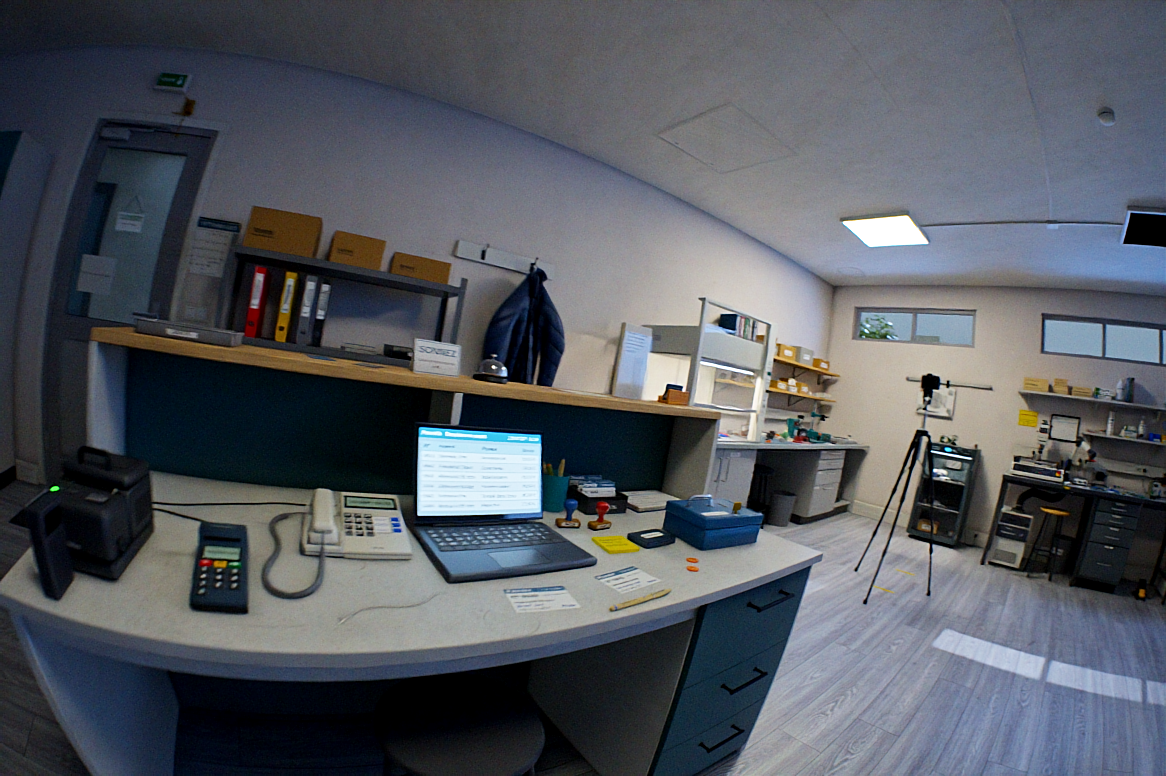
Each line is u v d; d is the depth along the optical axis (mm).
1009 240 2465
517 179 2703
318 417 899
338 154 2057
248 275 1868
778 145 2359
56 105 805
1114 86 691
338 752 772
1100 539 1852
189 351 588
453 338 2196
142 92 1234
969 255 3011
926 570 2683
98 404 481
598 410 1339
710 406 2893
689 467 1433
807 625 1935
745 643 893
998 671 1247
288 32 1497
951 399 3732
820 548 3194
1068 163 1343
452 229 2508
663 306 3486
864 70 1484
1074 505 2485
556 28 1646
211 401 747
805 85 1735
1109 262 1945
